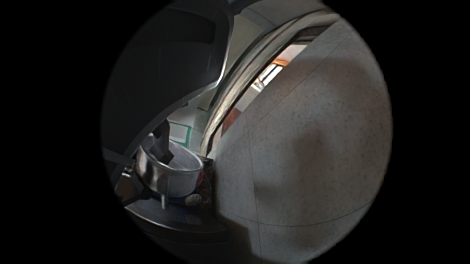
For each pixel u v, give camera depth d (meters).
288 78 0.184
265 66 0.696
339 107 0.067
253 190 0.152
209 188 0.306
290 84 0.173
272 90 0.228
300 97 0.140
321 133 0.089
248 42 0.795
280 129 0.162
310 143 0.101
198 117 1.564
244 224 0.111
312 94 0.116
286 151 0.133
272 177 0.133
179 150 0.092
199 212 0.146
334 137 0.069
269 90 0.242
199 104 1.555
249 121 0.275
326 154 0.073
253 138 0.226
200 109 1.713
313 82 0.116
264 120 0.214
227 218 0.162
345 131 0.055
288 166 0.118
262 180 0.147
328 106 0.085
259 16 0.523
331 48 0.059
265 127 0.202
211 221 0.103
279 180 0.118
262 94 0.268
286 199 0.089
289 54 1.592
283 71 0.210
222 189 0.258
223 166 0.318
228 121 2.078
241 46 0.844
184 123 0.576
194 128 1.372
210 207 0.240
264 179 0.144
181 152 0.093
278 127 0.168
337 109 0.070
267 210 0.101
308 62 0.130
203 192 0.265
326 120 0.086
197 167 0.083
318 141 0.090
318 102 0.103
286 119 0.157
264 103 0.240
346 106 0.056
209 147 1.336
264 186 0.136
